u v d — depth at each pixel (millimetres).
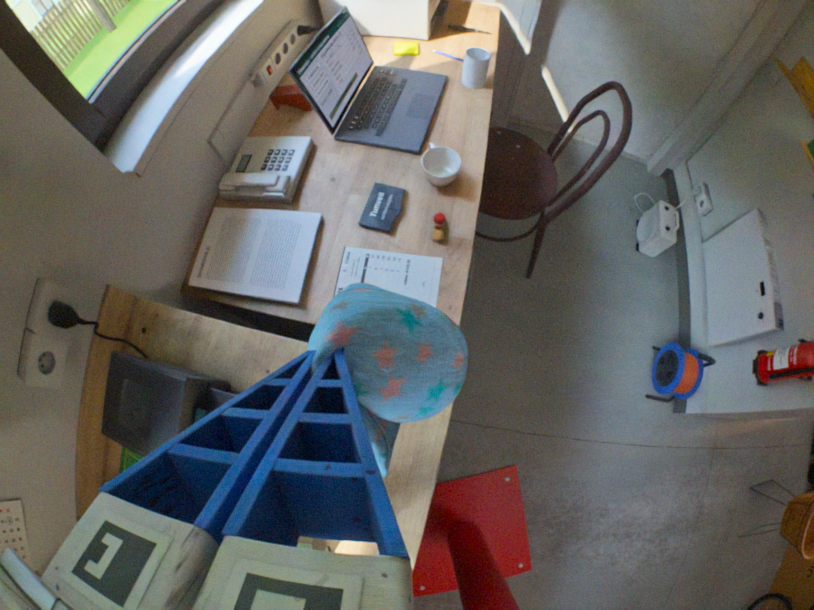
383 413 119
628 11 811
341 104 764
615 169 1617
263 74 729
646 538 1147
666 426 1281
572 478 1259
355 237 727
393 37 911
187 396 384
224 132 700
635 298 1437
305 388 75
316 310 692
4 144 180
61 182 321
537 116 1635
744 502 1106
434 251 714
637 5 759
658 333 1391
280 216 726
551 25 1049
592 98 824
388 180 760
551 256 1498
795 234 623
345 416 64
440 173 751
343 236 729
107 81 398
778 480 1092
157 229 595
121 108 482
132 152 466
